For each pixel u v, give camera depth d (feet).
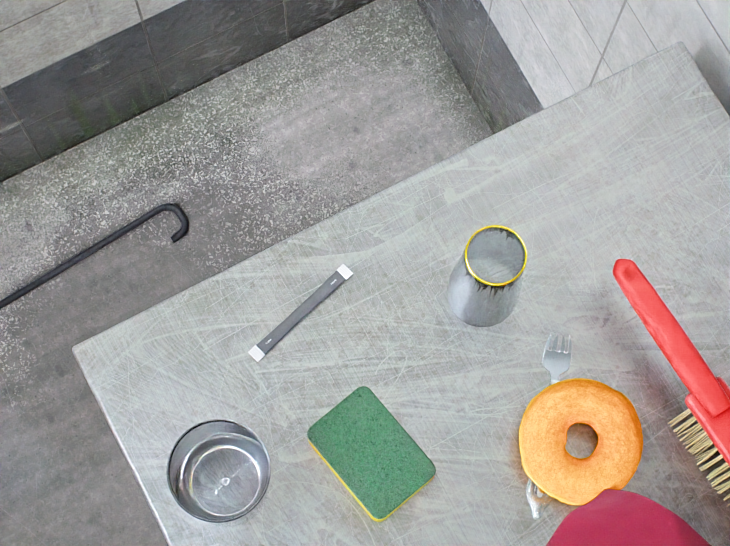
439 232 4.505
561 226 4.514
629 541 4.297
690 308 4.461
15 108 6.921
